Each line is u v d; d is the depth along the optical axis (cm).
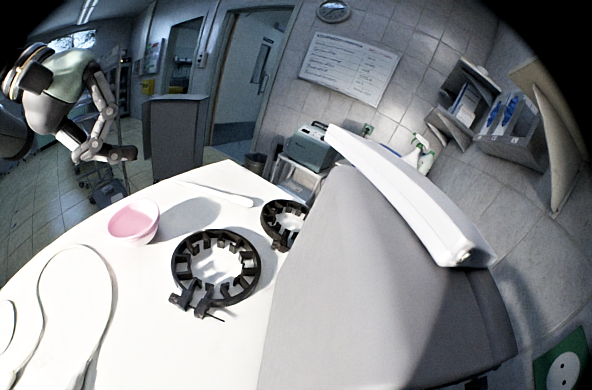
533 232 10.7
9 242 58.5
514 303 12.1
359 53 78.4
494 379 9.4
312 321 7.7
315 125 125.0
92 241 17.7
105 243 18.3
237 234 23.5
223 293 18.8
